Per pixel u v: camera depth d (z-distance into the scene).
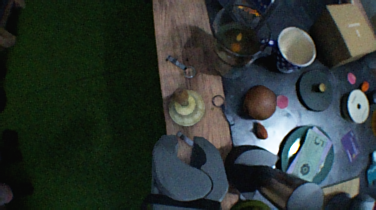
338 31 0.378
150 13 1.534
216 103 0.477
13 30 1.652
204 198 0.164
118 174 1.359
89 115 1.438
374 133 0.432
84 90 1.466
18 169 1.389
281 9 0.508
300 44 0.434
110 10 1.562
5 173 1.403
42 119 1.446
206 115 0.474
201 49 0.500
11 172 1.402
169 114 0.479
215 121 0.471
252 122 0.466
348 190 0.409
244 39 0.374
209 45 0.501
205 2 0.528
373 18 0.946
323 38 0.453
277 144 0.454
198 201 0.155
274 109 0.406
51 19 1.621
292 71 0.432
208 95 0.481
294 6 0.509
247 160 0.382
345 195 0.395
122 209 1.307
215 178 0.184
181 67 0.491
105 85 1.461
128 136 1.398
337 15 0.378
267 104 0.397
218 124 0.469
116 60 1.492
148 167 1.355
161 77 0.494
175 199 0.160
